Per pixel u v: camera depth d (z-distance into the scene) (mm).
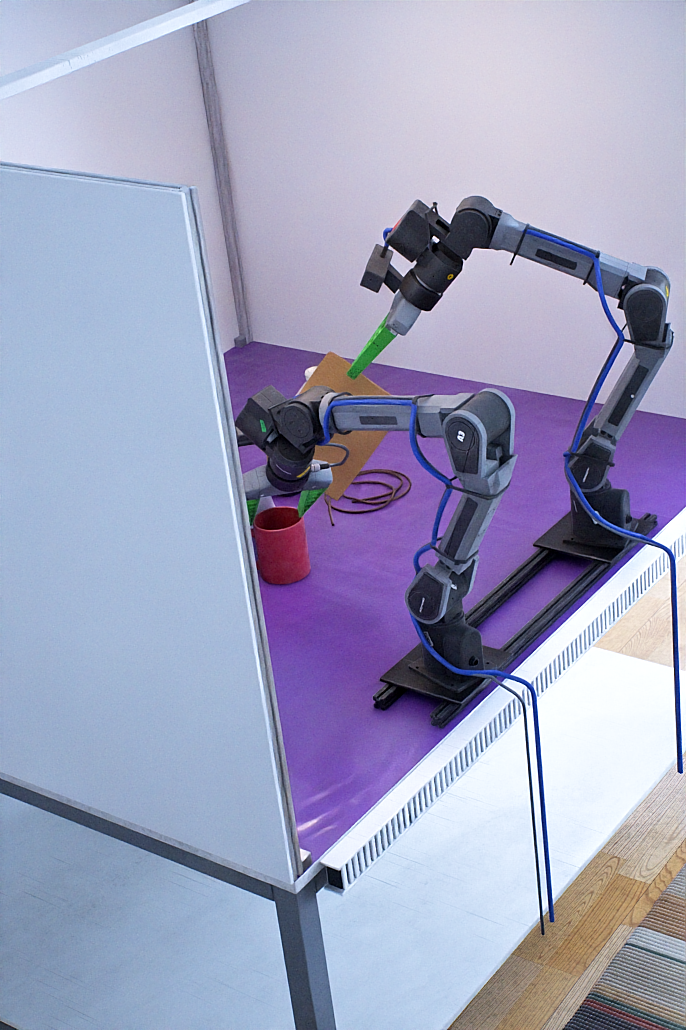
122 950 2964
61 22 3215
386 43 3264
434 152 3306
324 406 2459
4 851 3230
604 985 3092
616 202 3127
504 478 2353
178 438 1990
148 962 2931
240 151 3581
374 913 2971
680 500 2977
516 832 3113
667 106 2991
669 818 3469
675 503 2970
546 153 3166
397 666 2586
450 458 2341
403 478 3160
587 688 3468
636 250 3145
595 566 2788
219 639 2103
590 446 2745
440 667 2539
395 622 2743
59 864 3179
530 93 3133
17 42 3142
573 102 3091
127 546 2127
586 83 3060
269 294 3706
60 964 2952
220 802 2243
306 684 2621
